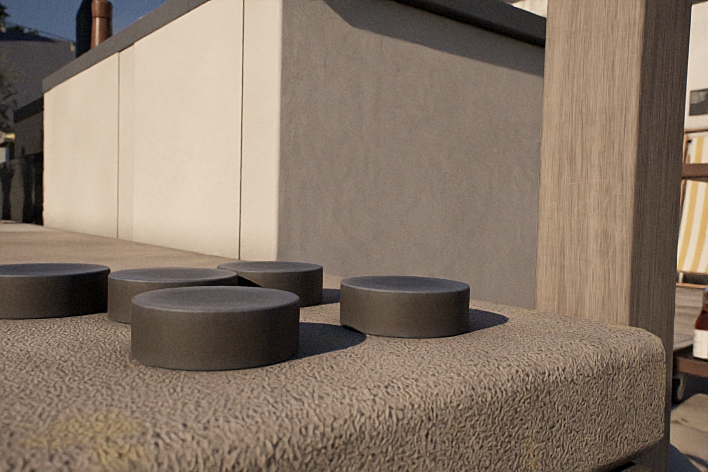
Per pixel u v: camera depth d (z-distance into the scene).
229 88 0.827
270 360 0.260
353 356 0.280
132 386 0.226
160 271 0.385
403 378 0.247
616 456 0.332
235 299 0.277
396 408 0.231
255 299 0.278
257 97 0.768
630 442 0.340
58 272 0.363
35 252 0.800
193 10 0.915
